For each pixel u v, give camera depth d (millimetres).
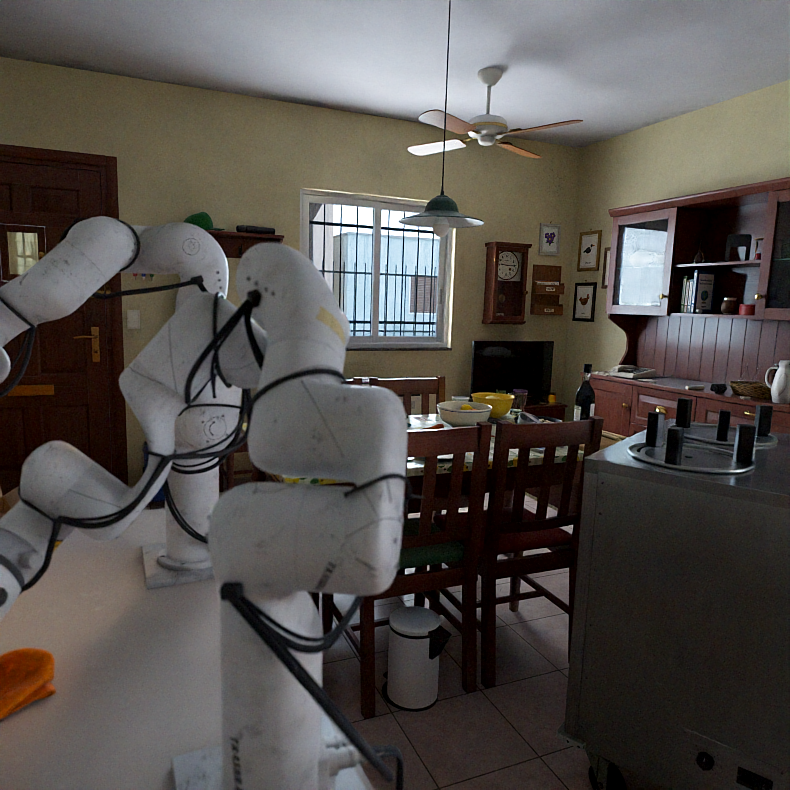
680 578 1424
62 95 3495
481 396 3076
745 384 3350
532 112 4045
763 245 3198
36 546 735
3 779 622
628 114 4027
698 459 1546
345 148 4171
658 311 3849
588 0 2554
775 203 3132
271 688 535
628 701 1532
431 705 1982
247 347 776
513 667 2215
